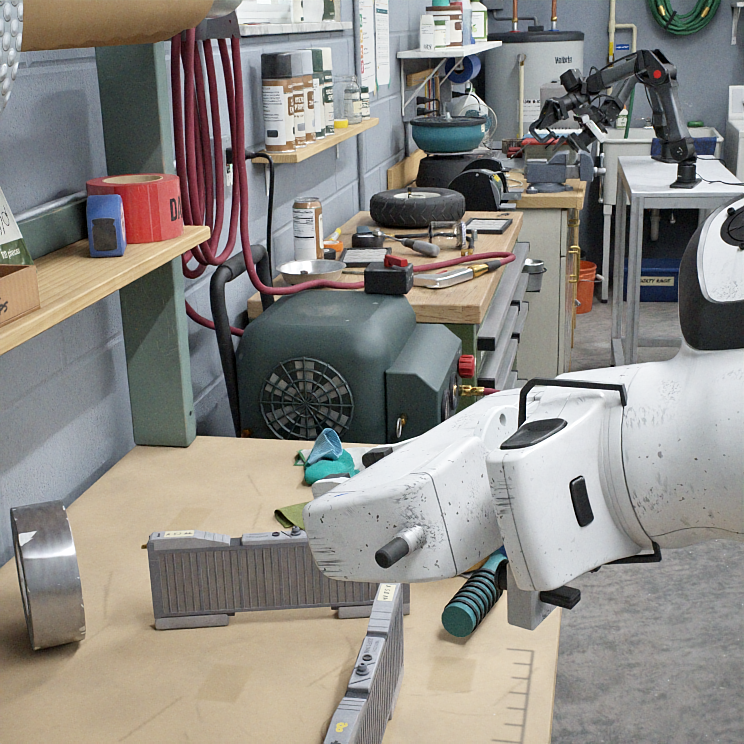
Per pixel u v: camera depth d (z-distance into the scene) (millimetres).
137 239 1445
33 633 1088
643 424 488
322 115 2556
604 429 497
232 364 1837
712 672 2589
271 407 1797
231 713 1031
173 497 1508
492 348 2207
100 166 1630
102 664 1117
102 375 1659
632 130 6034
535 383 517
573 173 3729
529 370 3869
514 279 2691
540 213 3699
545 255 3738
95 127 1610
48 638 1102
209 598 1168
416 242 2596
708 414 470
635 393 498
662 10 5805
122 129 1549
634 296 3755
